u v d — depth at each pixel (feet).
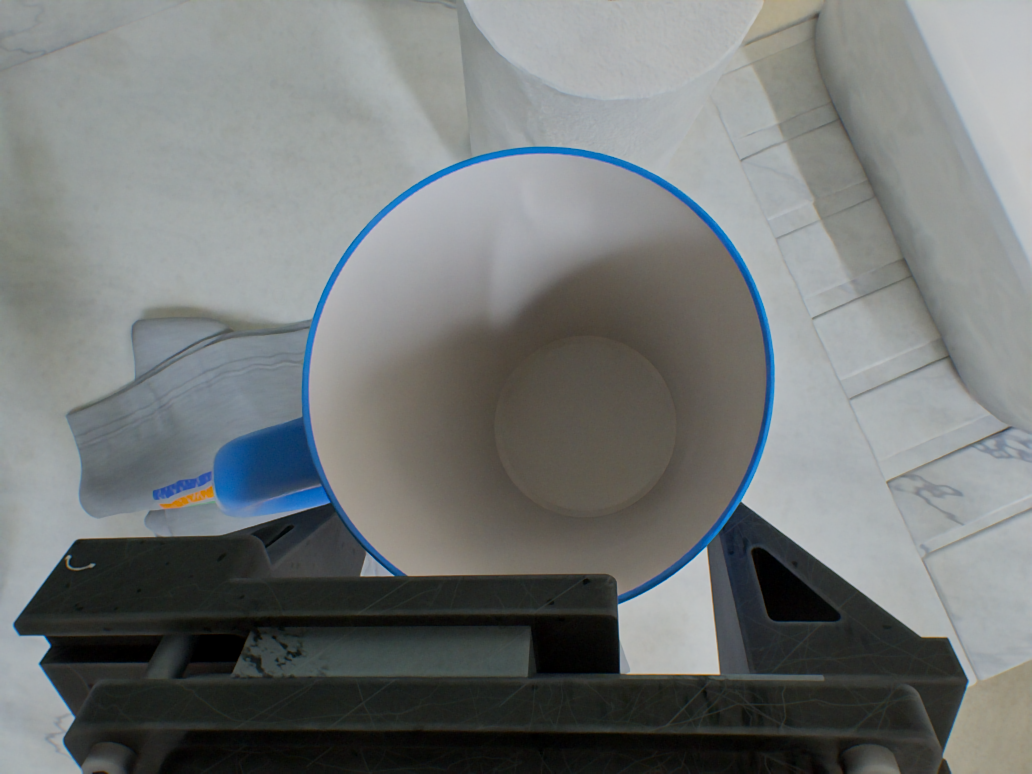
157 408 1.573
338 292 0.521
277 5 1.696
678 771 0.296
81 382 1.625
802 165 1.690
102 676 0.396
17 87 1.671
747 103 1.699
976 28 1.707
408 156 1.676
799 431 1.645
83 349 1.631
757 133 1.701
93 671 0.394
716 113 1.696
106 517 1.605
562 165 0.508
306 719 0.315
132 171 1.662
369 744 0.314
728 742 0.296
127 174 1.661
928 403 1.655
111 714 0.325
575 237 0.606
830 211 1.692
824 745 0.293
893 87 1.423
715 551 0.514
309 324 1.635
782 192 1.685
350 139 1.676
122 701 0.330
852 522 1.632
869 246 1.679
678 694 0.308
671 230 0.516
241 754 0.318
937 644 0.410
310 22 1.695
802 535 1.628
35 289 1.639
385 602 0.361
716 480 0.505
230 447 0.575
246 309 1.643
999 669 1.614
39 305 1.636
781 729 0.293
